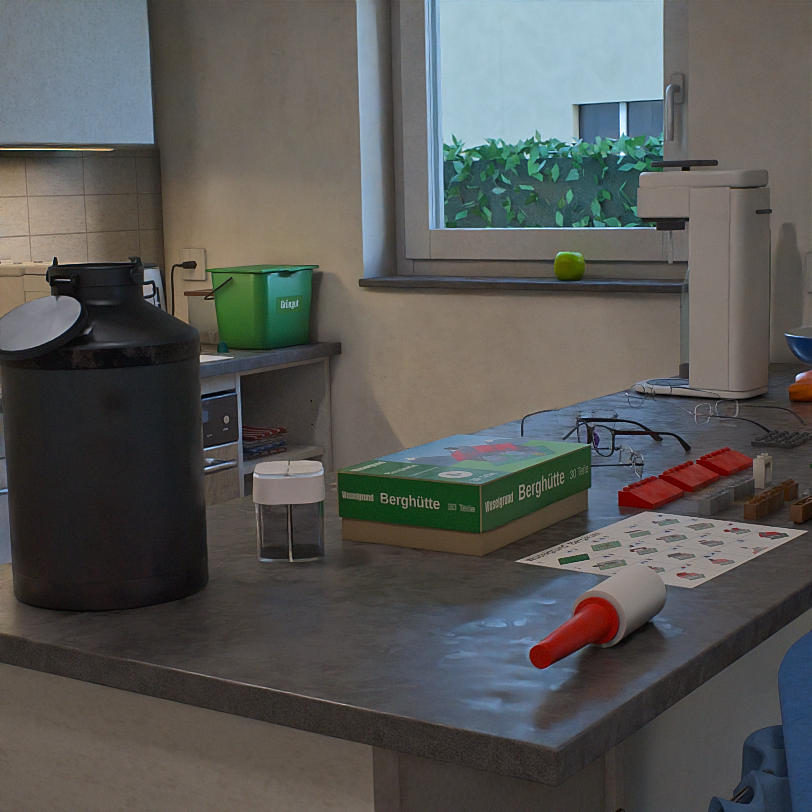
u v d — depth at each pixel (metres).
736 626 1.405
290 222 4.084
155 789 1.378
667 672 1.279
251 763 1.309
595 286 3.572
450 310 3.839
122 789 1.403
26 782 1.476
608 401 2.850
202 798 1.347
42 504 1.500
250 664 1.327
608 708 1.195
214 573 1.644
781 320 3.364
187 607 1.512
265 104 4.081
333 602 1.518
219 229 4.225
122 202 4.198
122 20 3.684
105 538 1.494
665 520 1.845
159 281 3.961
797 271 3.330
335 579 1.607
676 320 3.502
